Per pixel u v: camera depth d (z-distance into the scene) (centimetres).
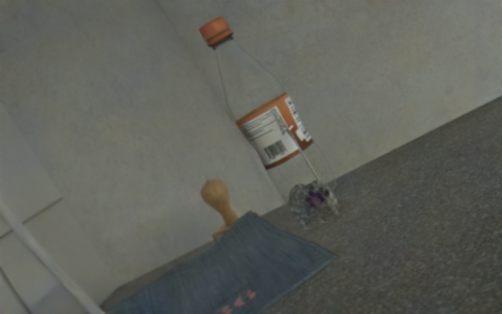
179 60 138.3
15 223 40.5
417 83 138.7
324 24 139.1
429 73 138.0
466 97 137.8
